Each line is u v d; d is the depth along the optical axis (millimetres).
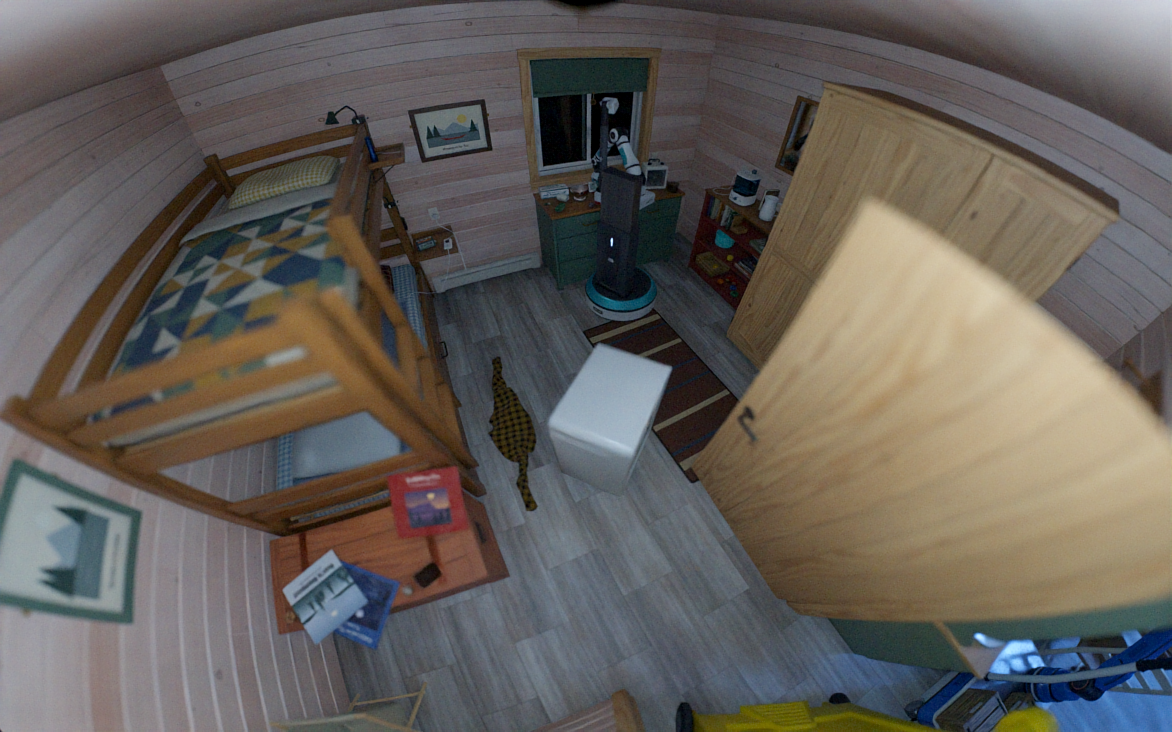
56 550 319
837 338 888
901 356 724
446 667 1215
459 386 2458
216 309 932
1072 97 730
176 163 1263
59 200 579
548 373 2593
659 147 3149
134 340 789
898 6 502
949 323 602
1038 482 457
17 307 412
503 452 2110
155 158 1107
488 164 2571
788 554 1347
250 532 1124
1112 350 991
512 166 2673
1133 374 729
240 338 634
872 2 544
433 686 1135
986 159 975
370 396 933
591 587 1586
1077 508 381
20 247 431
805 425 1088
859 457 901
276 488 1457
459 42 1869
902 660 980
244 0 411
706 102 2955
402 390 1105
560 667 1279
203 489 984
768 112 2439
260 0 462
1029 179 865
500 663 1266
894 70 1543
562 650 1342
